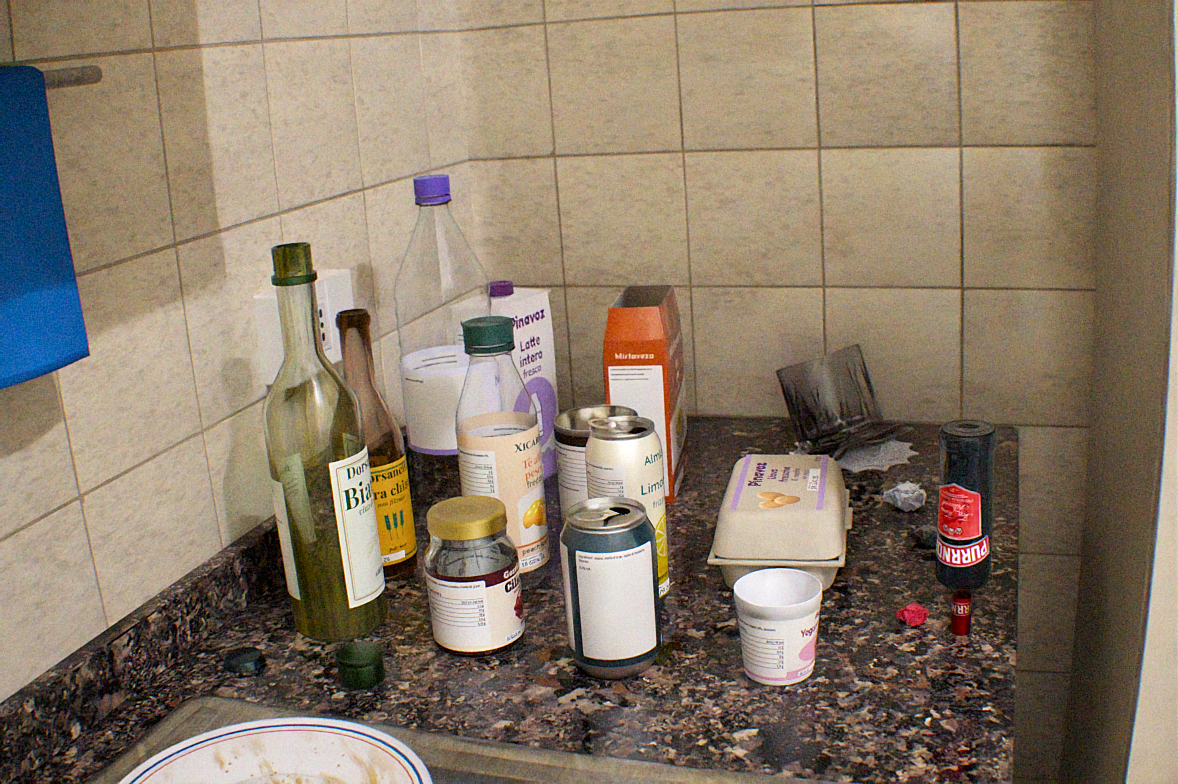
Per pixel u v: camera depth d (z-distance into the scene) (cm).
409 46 125.3
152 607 86.1
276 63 102.2
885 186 125.1
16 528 74.7
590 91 133.0
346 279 109.3
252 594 97.7
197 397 93.7
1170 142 64.3
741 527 91.7
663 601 92.1
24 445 75.4
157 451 88.9
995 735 71.1
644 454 87.8
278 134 103.1
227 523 97.5
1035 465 127.4
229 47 95.6
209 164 94.0
